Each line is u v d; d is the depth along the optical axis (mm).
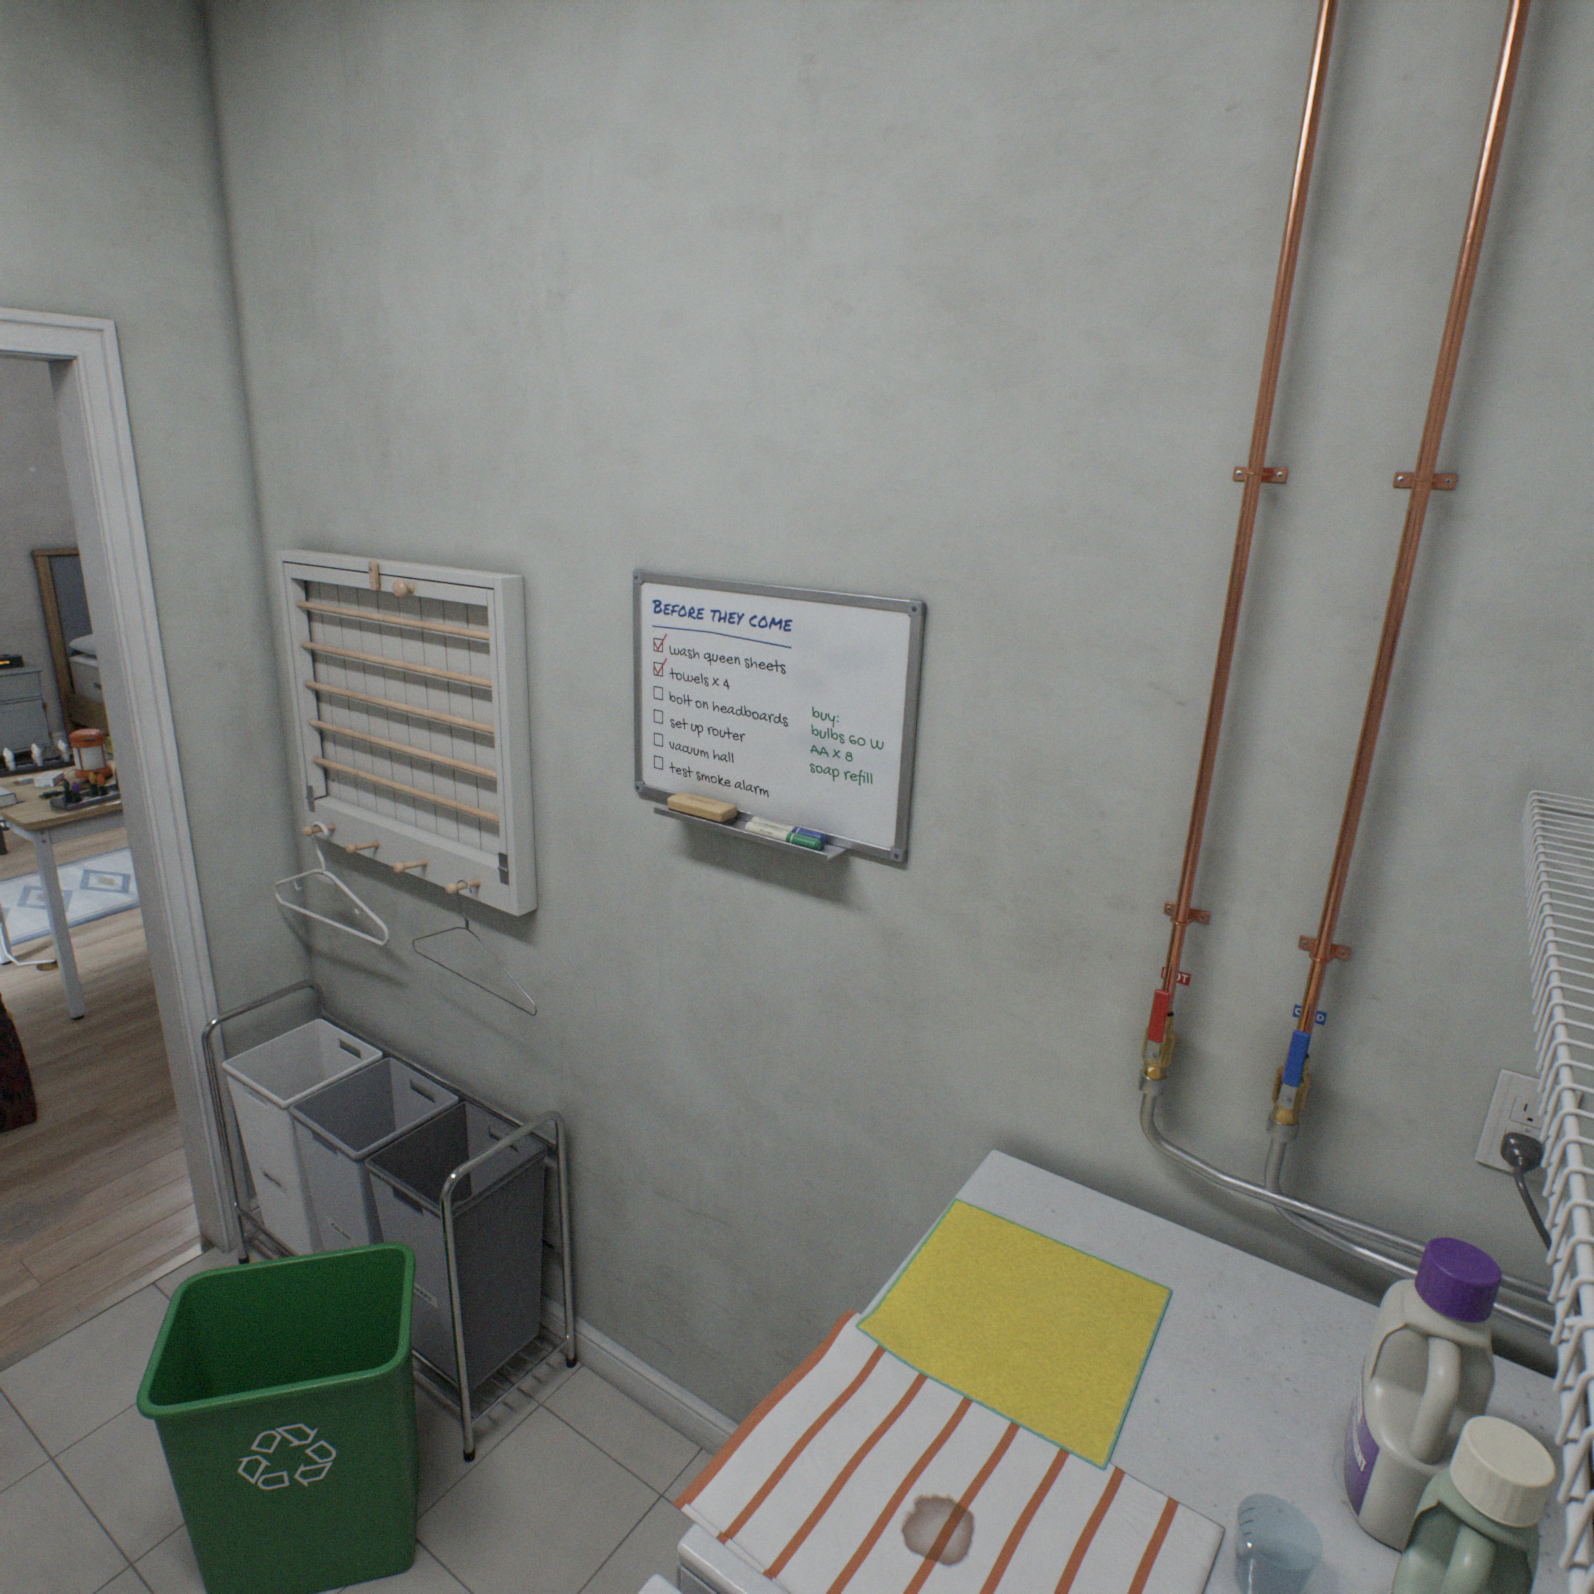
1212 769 1111
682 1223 1887
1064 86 1063
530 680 1774
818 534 1369
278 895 2312
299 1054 2399
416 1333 2050
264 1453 1578
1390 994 1090
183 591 2064
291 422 2009
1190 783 1162
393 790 2087
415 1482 1836
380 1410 1610
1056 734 1242
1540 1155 1021
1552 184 860
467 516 1769
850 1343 1061
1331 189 951
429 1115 2092
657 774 1638
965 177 1145
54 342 1784
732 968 1654
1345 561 1019
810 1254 1708
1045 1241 1225
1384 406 969
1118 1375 1041
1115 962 1267
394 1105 2310
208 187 1943
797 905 1544
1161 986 1239
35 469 6105
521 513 1689
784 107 1250
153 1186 2662
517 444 1657
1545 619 935
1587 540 904
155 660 2031
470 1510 1864
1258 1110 1205
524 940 1960
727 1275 1848
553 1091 2024
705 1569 848
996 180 1126
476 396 1687
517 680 1757
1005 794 1301
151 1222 2537
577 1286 2144
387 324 1774
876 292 1240
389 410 1825
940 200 1167
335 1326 1837
